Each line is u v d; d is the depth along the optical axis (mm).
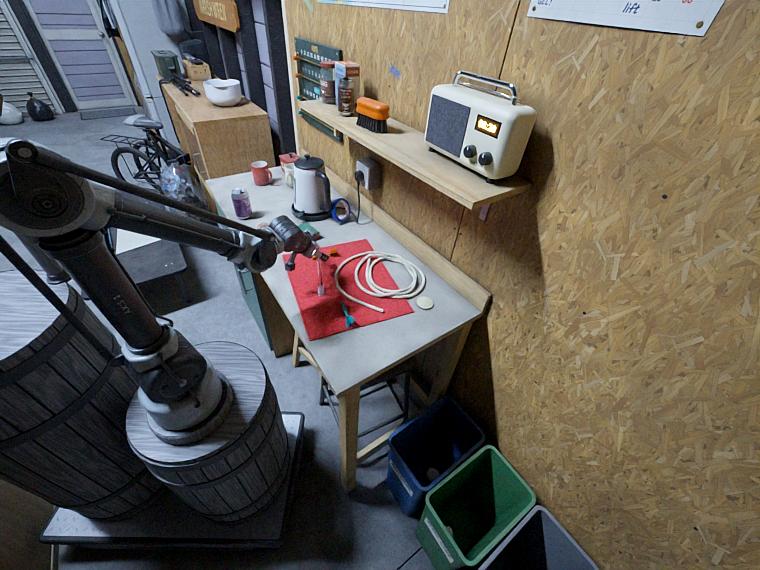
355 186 1442
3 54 4298
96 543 1098
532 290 847
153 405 732
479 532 1296
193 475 822
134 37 2851
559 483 999
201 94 2338
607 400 774
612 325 705
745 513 615
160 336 670
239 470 896
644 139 555
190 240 627
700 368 598
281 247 808
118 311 577
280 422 1081
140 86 3175
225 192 1502
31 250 750
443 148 796
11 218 406
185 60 2743
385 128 953
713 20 450
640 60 526
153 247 2063
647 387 687
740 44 438
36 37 4391
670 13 480
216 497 932
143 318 621
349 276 1095
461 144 743
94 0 4499
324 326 926
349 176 1458
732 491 620
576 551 942
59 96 4821
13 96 4552
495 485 1186
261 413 894
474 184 723
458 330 1052
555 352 851
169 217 584
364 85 1148
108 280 540
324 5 1188
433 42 847
